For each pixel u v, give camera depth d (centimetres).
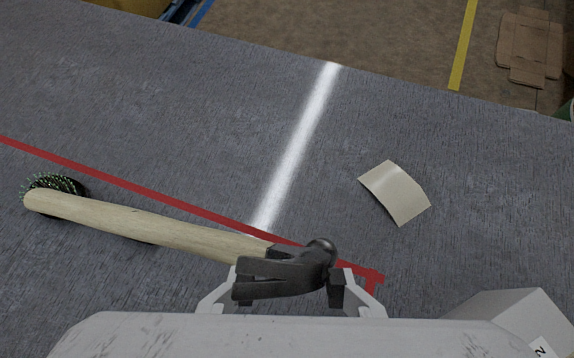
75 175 47.3
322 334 12.9
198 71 55.3
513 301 29.0
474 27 161.6
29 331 38.2
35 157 49.0
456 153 46.2
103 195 45.7
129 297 39.4
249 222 43.0
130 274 40.7
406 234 41.4
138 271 40.8
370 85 52.3
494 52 153.7
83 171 47.5
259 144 48.3
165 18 155.5
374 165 45.9
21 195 46.2
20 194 46.3
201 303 15.6
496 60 150.3
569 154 45.4
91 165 47.9
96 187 46.3
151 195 45.3
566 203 42.3
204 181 46.0
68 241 42.9
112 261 41.5
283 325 13.3
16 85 55.6
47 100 53.8
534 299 28.4
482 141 46.9
